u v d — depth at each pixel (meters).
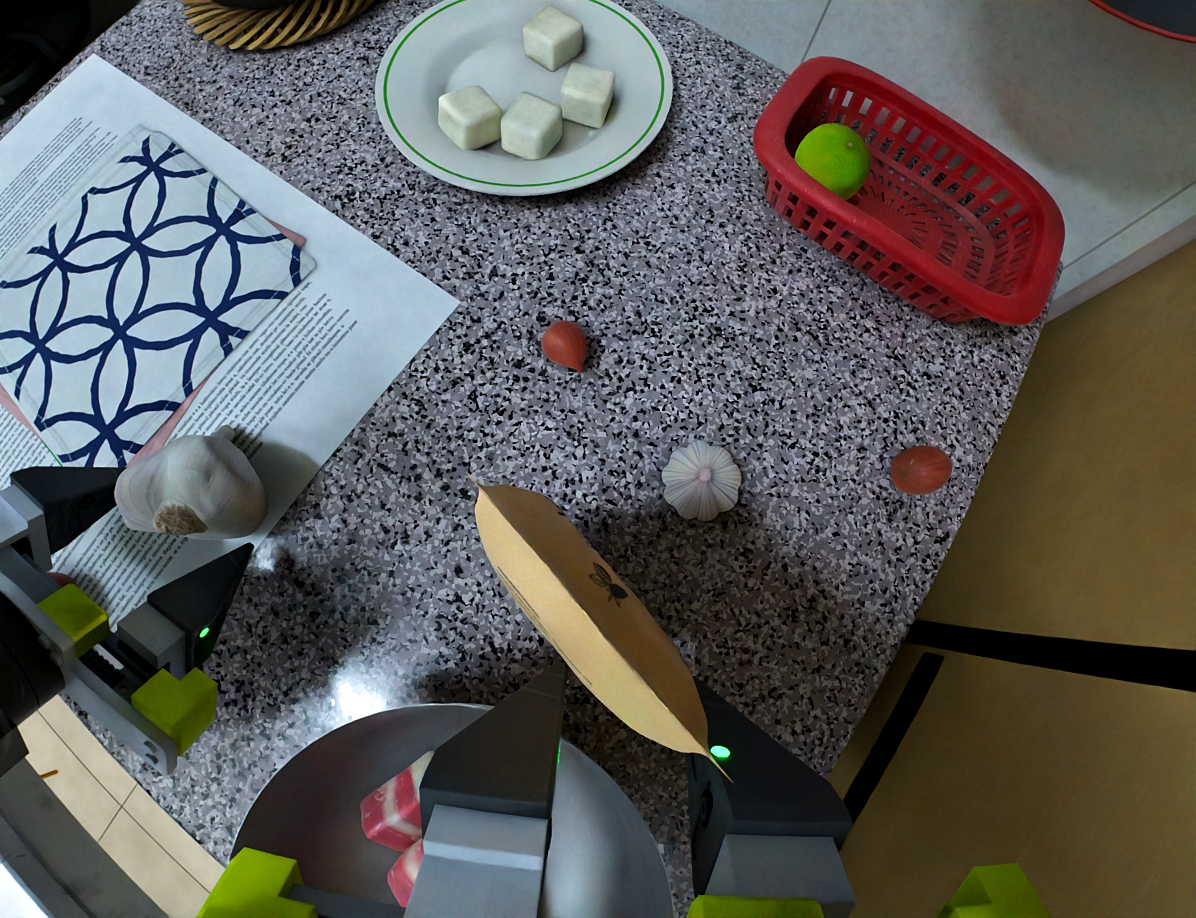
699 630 0.266
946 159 0.312
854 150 0.266
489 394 0.290
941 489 0.291
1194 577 0.167
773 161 0.278
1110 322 0.307
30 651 0.155
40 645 0.159
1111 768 0.156
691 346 0.303
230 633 0.253
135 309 0.286
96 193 0.305
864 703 0.261
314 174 0.319
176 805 0.230
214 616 0.201
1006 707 0.221
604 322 0.304
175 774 0.234
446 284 0.304
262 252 0.298
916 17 0.277
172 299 0.289
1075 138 0.270
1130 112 0.236
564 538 0.121
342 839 0.219
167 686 0.173
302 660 0.252
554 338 0.277
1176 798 0.129
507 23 0.341
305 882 0.200
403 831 0.210
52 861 0.206
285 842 0.193
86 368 0.276
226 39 0.328
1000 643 0.250
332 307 0.297
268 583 0.260
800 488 0.287
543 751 0.110
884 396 0.302
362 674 0.253
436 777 0.097
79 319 0.283
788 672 0.263
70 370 0.275
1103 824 0.146
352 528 0.269
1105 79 0.233
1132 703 0.164
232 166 0.317
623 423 0.290
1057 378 0.335
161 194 0.306
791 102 0.288
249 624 0.255
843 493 0.287
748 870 0.088
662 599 0.269
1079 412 0.294
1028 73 0.260
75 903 0.196
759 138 0.281
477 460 0.281
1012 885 0.082
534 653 0.260
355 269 0.303
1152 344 0.258
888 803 0.248
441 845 0.088
